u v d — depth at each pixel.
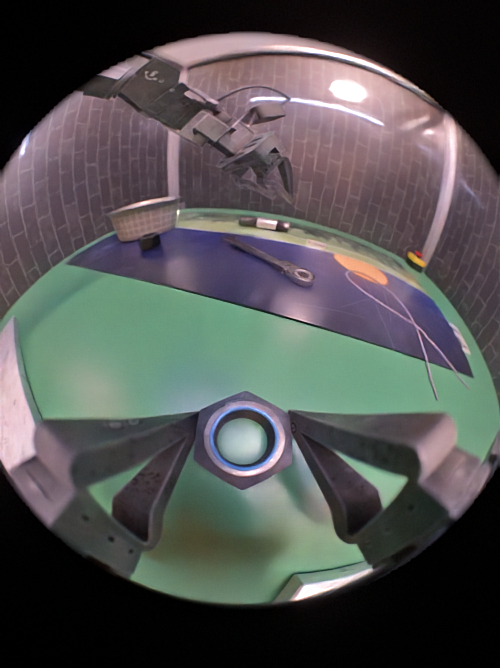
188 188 0.645
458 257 0.240
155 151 0.411
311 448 0.054
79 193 0.235
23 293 0.159
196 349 0.125
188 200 0.694
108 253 0.268
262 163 0.128
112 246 0.302
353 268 0.272
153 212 0.279
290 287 0.193
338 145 0.334
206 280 0.190
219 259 0.235
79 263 0.244
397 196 0.370
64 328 0.118
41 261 0.204
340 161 0.384
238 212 0.615
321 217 0.587
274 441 0.066
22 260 0.127
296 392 0.106
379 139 0.226
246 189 0.598
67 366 0.090
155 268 0.210
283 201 0.594
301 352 0.131
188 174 0.589
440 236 0.327
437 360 0.121
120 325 0.134
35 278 0.197
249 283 0.191
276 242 0.316
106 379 0.094
